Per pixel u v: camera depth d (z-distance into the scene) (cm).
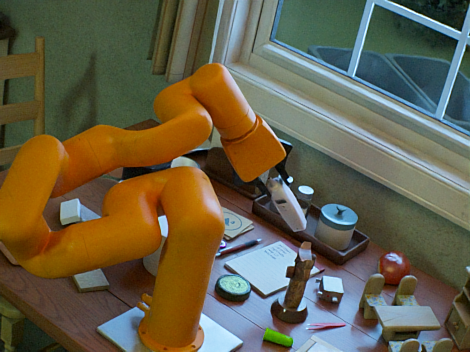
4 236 138.9
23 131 293.3
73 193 201.2
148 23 243.7
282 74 228.9
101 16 254.4
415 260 212.2
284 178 172.6
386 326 170.7
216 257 190.6
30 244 143.1
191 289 152.8
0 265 172.5
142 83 251.9
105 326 161.9
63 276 147.2
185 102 152.6
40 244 146.4
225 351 162.7
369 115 216.2
